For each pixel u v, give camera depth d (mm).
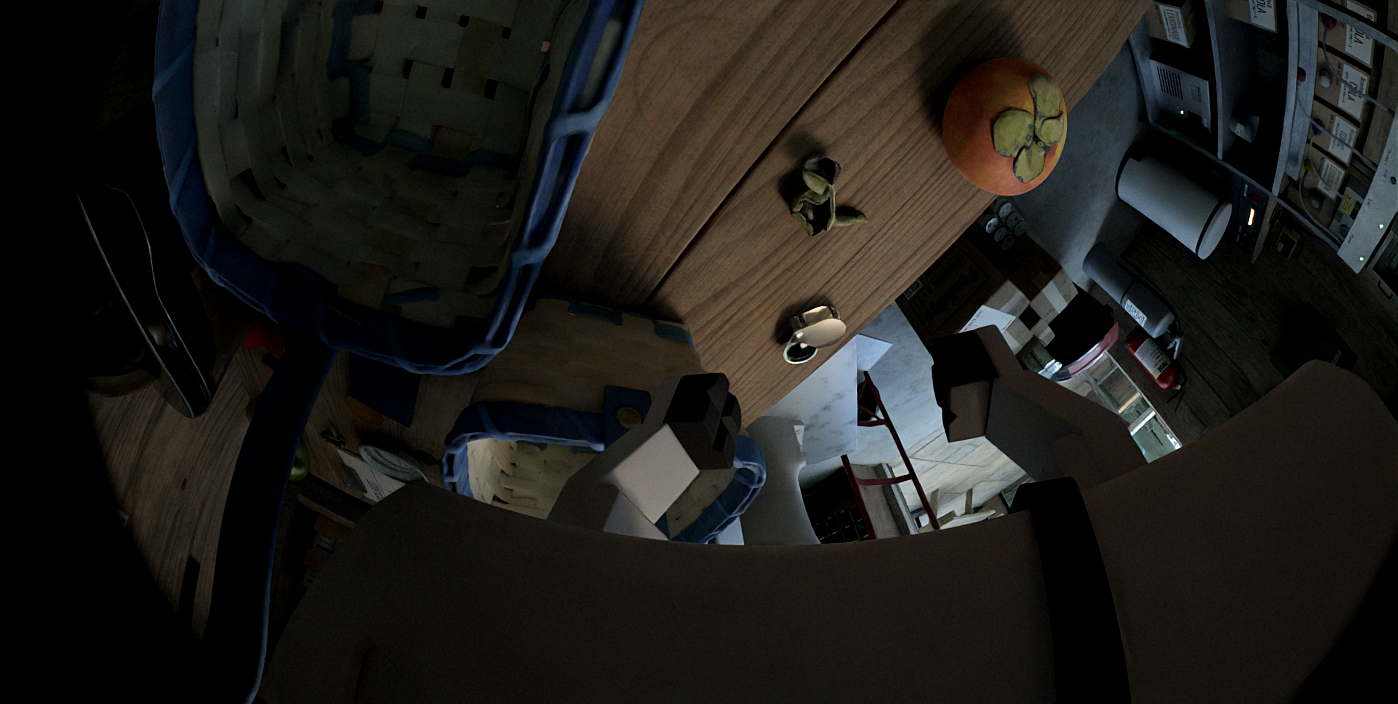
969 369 64
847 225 218
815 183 190
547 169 67
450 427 272
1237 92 656
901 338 1711
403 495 51
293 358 53
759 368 288
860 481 1219
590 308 201
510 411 116
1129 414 2889
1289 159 514
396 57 111
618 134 172
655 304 234
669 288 229
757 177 200
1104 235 1664
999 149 159
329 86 86
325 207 83
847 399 675
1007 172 168
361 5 81
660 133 176
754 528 505
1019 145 158
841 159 203
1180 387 1169
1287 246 739
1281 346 711
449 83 134
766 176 200
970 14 164
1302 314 630
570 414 126
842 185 212
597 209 191
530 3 123
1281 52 419
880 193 220
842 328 259
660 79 161
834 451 800
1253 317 959
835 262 243
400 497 50
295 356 54
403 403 227
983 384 62
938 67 180
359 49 93
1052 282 1046
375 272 87
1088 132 1247
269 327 146
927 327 1116
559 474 241
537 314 177
